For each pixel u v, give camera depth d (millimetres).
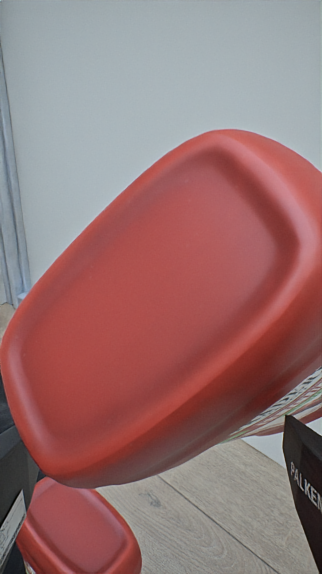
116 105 453
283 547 425
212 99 381
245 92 360
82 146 509
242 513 450
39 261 667
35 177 592
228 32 351
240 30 344
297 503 108
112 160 487
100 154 495
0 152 583
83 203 547
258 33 336
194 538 427
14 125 578
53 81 499
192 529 434
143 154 455
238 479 482
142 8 392
